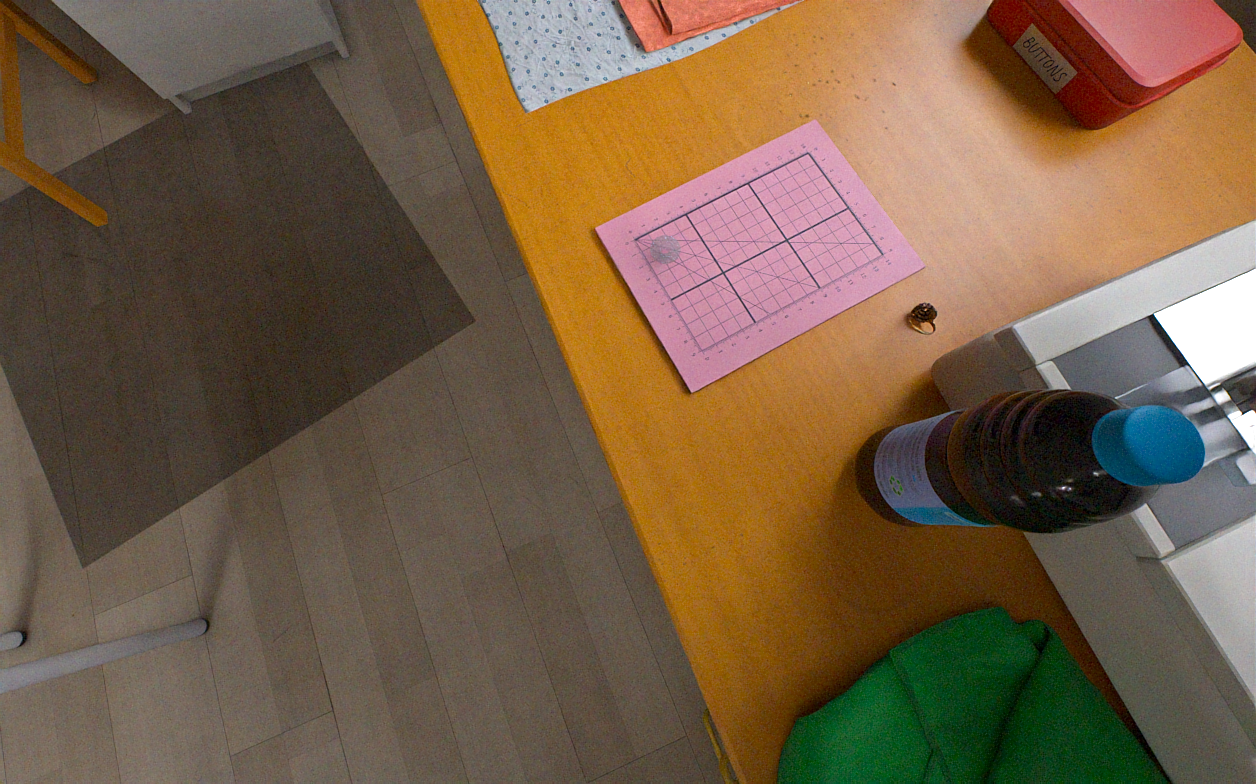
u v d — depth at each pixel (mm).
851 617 302
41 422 1106
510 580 1010
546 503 1044
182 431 1095
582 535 1027
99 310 1166
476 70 401
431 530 1036
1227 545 227
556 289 356
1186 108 379
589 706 955
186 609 1010
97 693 978
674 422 332
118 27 1060
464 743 945
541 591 1004
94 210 1192
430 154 1244
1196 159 369
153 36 1097
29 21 1169
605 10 411
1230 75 385
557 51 403
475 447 1074
